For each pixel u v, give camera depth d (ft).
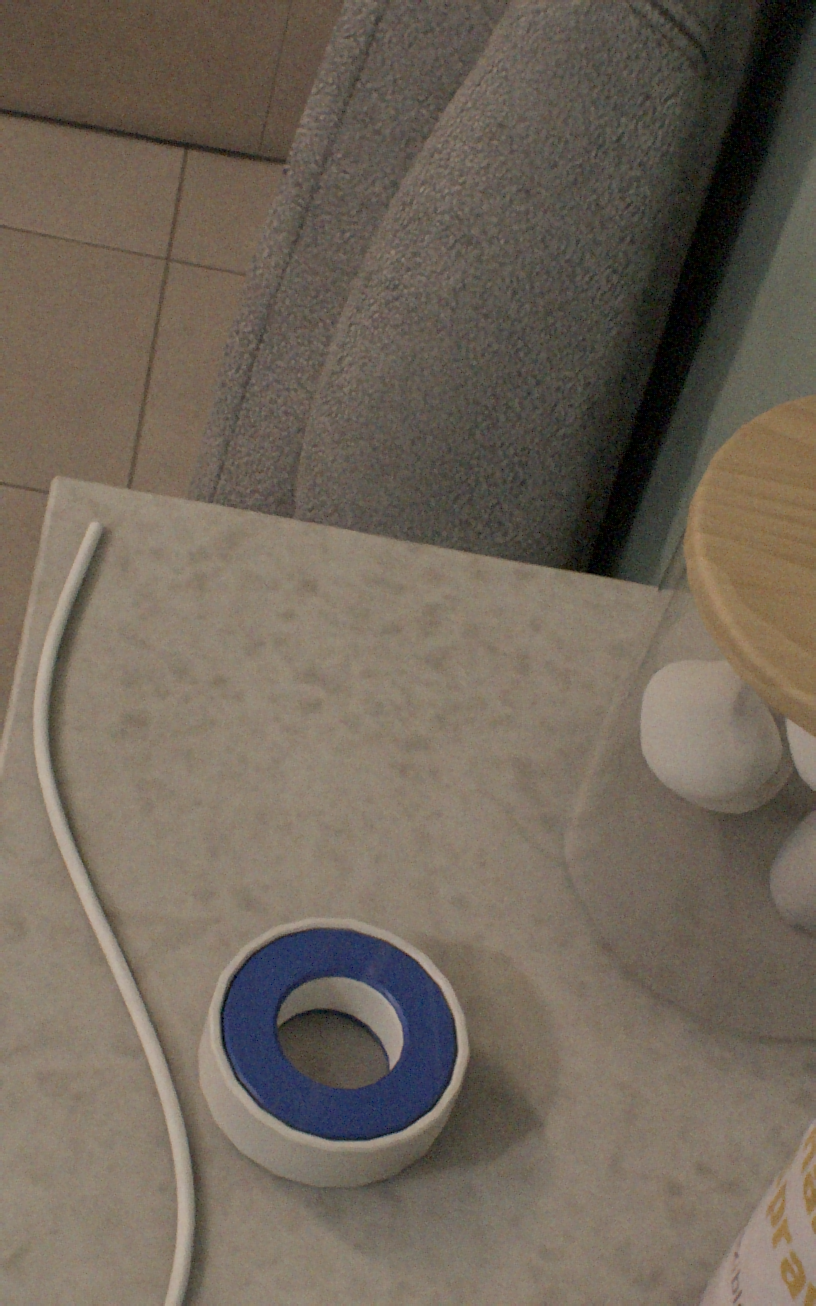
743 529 1.749
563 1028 1.926
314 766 2.013
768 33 3.490
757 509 1.762
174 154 9.215
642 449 3.848
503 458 3.542
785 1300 1.589
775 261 3.259
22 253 8.821
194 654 2.051
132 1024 1.862
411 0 3.410
